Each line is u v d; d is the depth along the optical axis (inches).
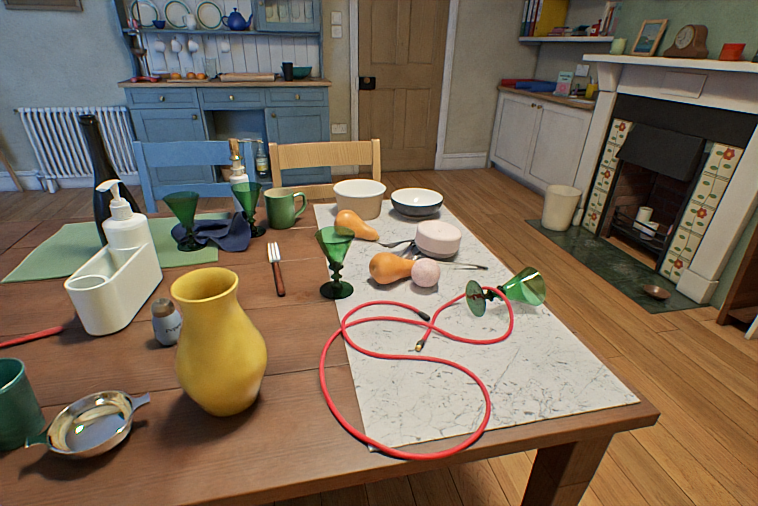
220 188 54.40
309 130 130.45
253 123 140.84
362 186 47.05
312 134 131.27
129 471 18.35
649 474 49.91
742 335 74.11
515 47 148.51
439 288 32.09
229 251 37.35
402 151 159.06
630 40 95.42
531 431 20.56
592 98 119.20
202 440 19.81
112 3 110.80
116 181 28.19
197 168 128.94
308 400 22.10
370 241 39.37
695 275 82.65
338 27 133.02
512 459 51.39
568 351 25.76
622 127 99.25
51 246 37.40
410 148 159.25
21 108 122.77
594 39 112.14
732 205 74.93
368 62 140.50
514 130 148.01
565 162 122.51
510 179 156.10
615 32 99.41
